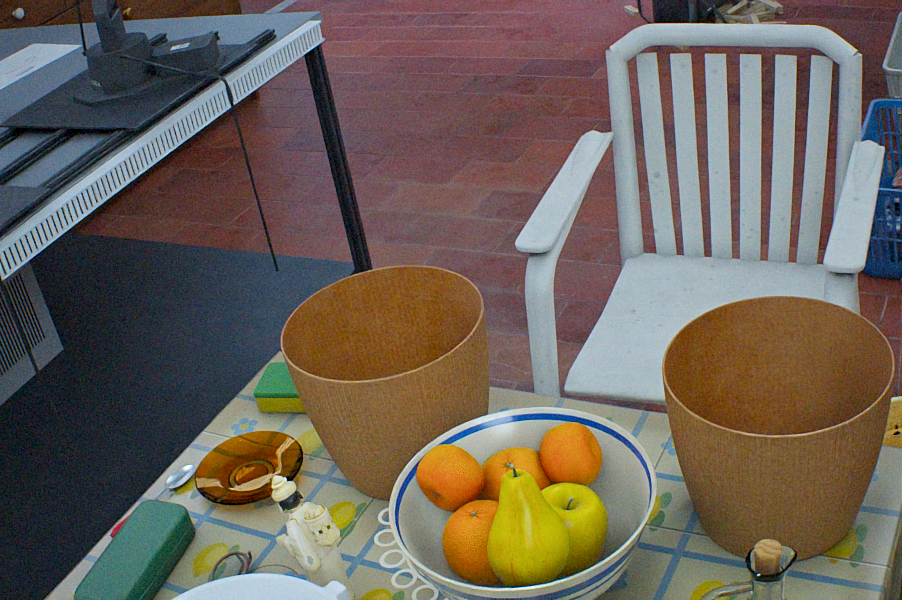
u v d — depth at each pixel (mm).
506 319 2818
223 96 2089
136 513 1161
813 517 948
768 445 899
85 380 2476
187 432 2243
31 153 1918
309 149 3955
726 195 2045
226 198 3729
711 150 2026
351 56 4743
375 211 3451
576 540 959
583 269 2957
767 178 3207
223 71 2140
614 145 2086
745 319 1075
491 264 3060
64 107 2080
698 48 4164
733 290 2006
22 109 2128
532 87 4090
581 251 3036
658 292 2046
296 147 3992
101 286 2851
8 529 2061
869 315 2556
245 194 3728
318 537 956
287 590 891
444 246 3189
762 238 2931
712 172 2040
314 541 970
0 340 2429
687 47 4167
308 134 4076
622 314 2013
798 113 3545
